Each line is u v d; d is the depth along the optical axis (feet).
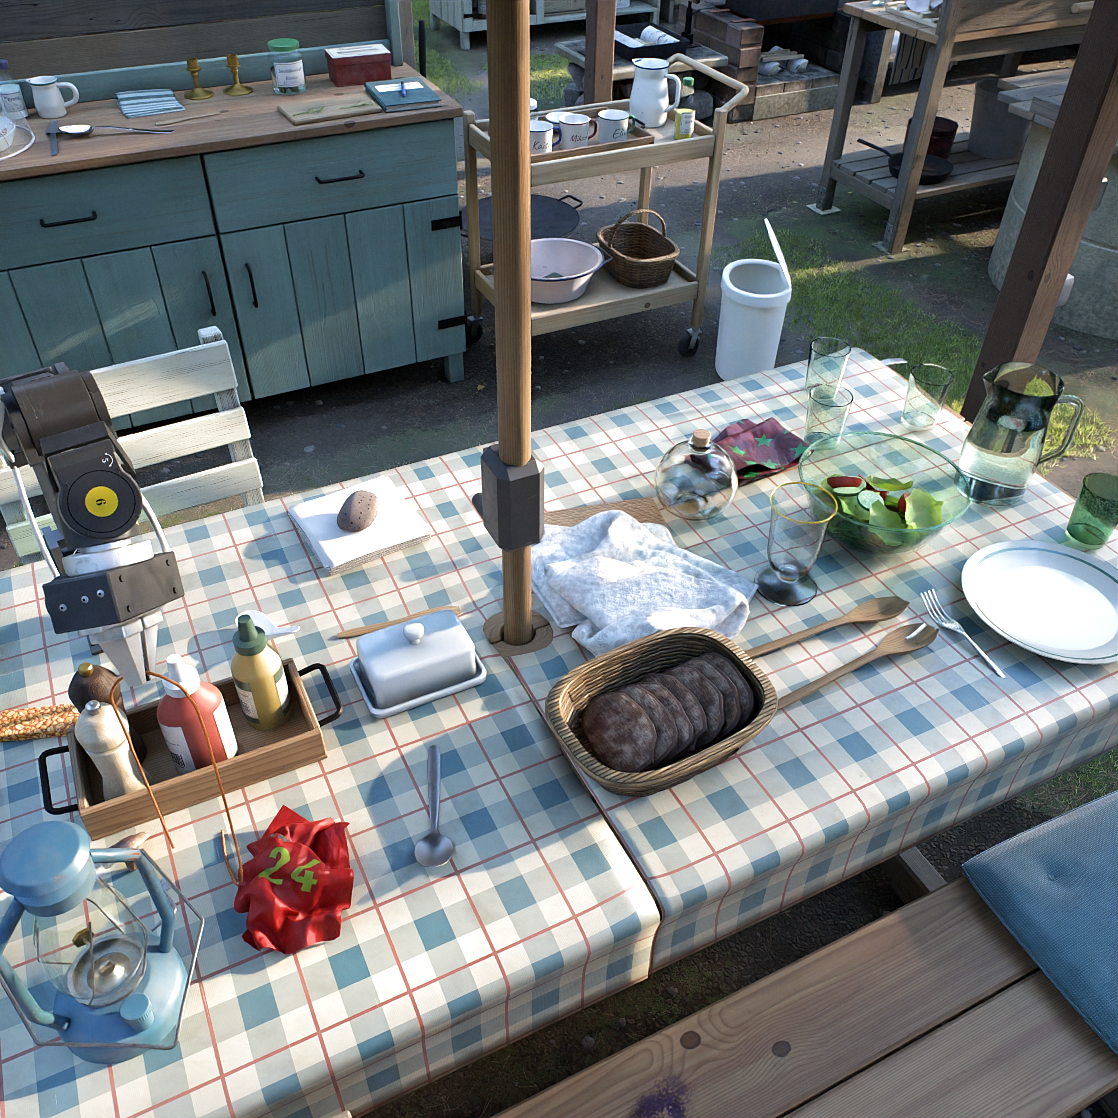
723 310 10.482
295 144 8.506
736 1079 4.008
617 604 4.447
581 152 9.353
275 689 3.942
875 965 4.374
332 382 10.740
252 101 8.919
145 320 8.829
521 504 3.945
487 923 3.457
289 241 8.980
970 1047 4.116
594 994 3.738
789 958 5.949
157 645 4.442
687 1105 3.933
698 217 14.206
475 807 3.826
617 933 3.473
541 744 4.058
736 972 5.879
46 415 2.650
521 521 4.001
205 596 4.681
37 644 4.435
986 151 14.046
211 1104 3.018
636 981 3.832
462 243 13.445
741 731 3.851
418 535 4.961
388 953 3.372
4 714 4.076
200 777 3.739
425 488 5.314
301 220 8.941
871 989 4.293
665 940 3.759
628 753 3.911
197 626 4.535
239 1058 3.109
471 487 5.331
